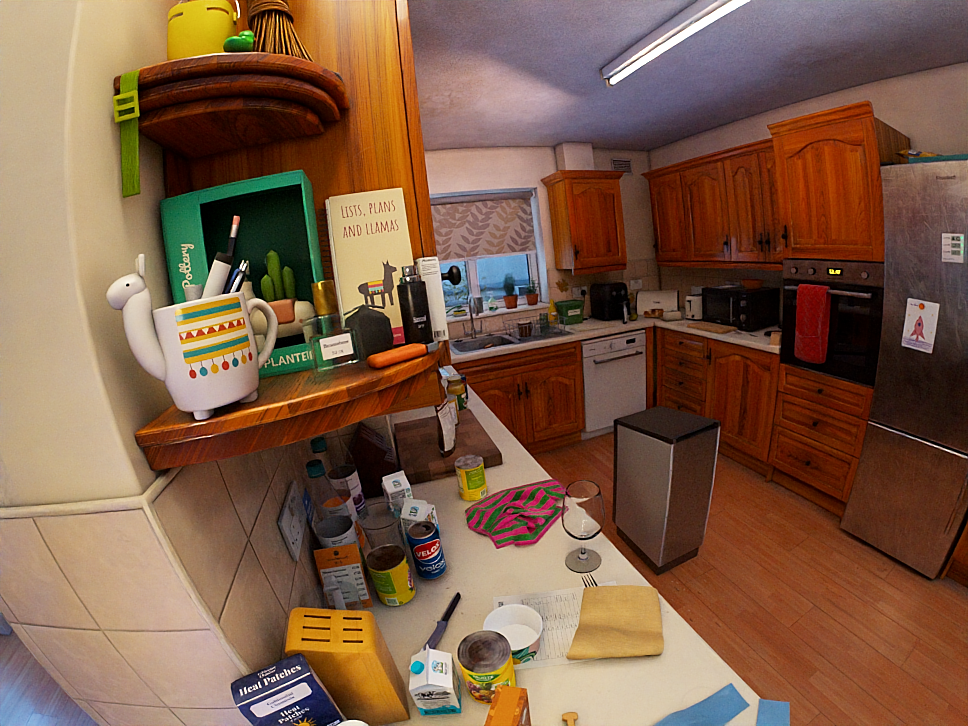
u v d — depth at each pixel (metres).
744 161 2.081
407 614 0.638
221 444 0.296
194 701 0.289
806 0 0.816
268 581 0.453
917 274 1.022
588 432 3.119
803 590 1.249
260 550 0.459
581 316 3.232
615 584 0.651
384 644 0.449
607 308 3.138
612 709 0.406
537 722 0.406
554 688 0.459
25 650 0.899
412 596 0.679
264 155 0.442
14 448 0.205
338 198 0.467
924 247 0.968
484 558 0.779
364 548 0.839
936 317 0.966
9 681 0.685
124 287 0.232
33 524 0.212
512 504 0.926
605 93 1.948
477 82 1.724
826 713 0.700
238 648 0.306
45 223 0.191
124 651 0.256
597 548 0.760
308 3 0.406
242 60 0.282
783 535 1.616
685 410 2.793
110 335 0.250
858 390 1.427
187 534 0.298
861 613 1.003
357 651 0.375
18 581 0.208
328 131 0.459
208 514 0.351
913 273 1.039
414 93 0.481
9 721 0.505
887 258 1.145
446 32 1.223
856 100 1.416
